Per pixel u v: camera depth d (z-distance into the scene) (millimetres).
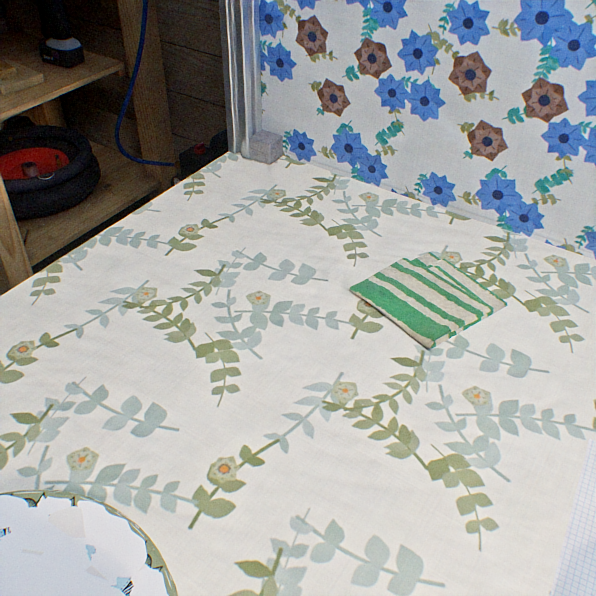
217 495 555
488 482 570
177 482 564
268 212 891
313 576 502
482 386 655
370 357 683
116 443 594
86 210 1872
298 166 990
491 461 586
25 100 1599
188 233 850
